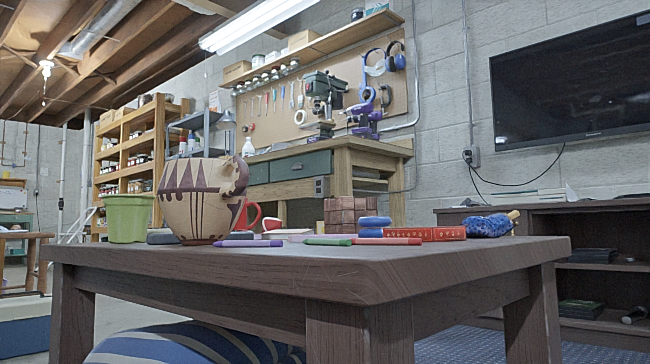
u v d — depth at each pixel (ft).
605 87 5.620
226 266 1.153
